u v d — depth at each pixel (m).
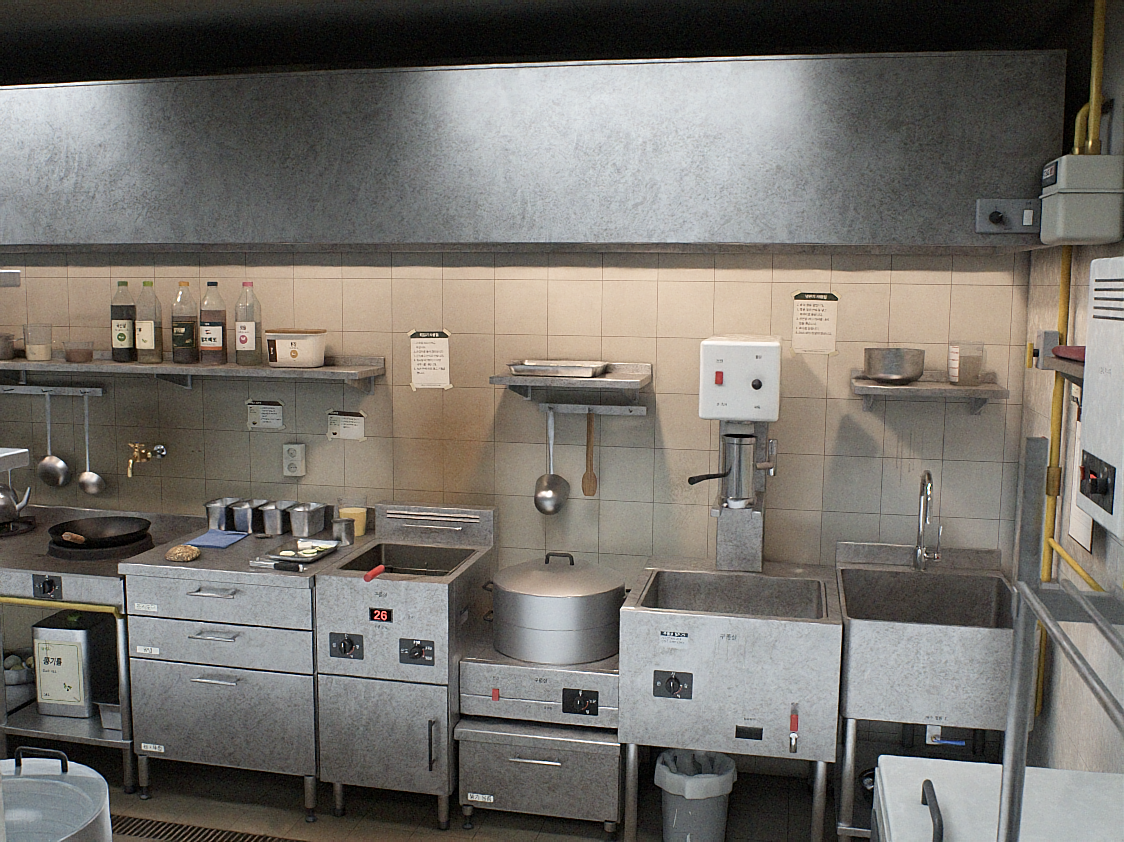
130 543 3.939
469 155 3.091
